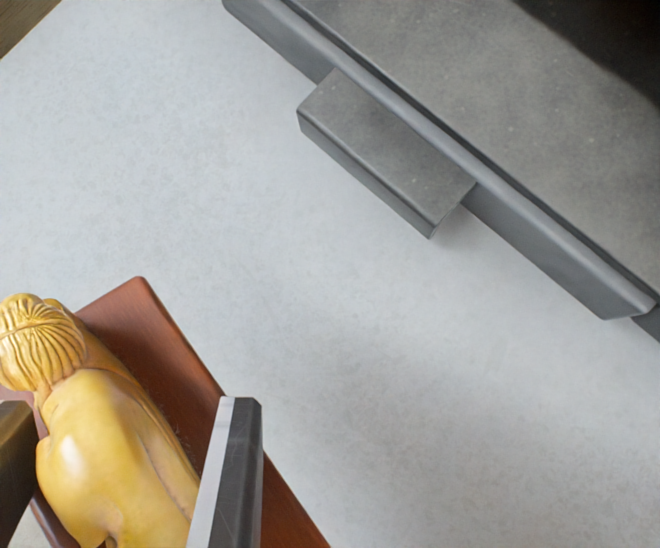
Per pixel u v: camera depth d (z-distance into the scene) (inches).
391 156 8.86
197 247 10.80
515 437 9.76
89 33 11.77
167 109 11.34
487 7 8.61
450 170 8.75
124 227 10.99
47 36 11.84
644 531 9.35
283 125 11.08
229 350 10.42
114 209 11.07
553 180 8.08
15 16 14.93
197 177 11.04
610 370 9.82
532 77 8.36
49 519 4.71
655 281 7.73
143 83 11.48
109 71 11.59
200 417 5.12
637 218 7.89
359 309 10.35
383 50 8.63
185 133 11.22
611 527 9.40
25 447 4.37
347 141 8.97
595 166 8.06
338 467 9.92
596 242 7.90
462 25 8.59
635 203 7.93
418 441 9.88
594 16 8.44
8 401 4.47
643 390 9.72
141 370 5.24
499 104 8.33
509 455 9.72
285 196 10.83
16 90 11.69
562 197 8.02
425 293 10.30
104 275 10.86
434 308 10.25
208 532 3.04
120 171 11.19
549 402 9.81
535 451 9.70
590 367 9.86
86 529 3.81
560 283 9.47
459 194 8.67
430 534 9.61
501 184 8.53
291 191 10.84
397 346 10.18
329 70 9.49
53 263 10.98
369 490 9.81
